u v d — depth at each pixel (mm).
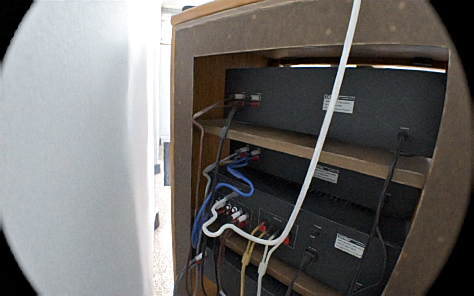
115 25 272
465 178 170
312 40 261
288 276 392
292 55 643
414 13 182
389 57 503
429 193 197
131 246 393
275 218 416
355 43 228
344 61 209
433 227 196
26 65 86
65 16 123
